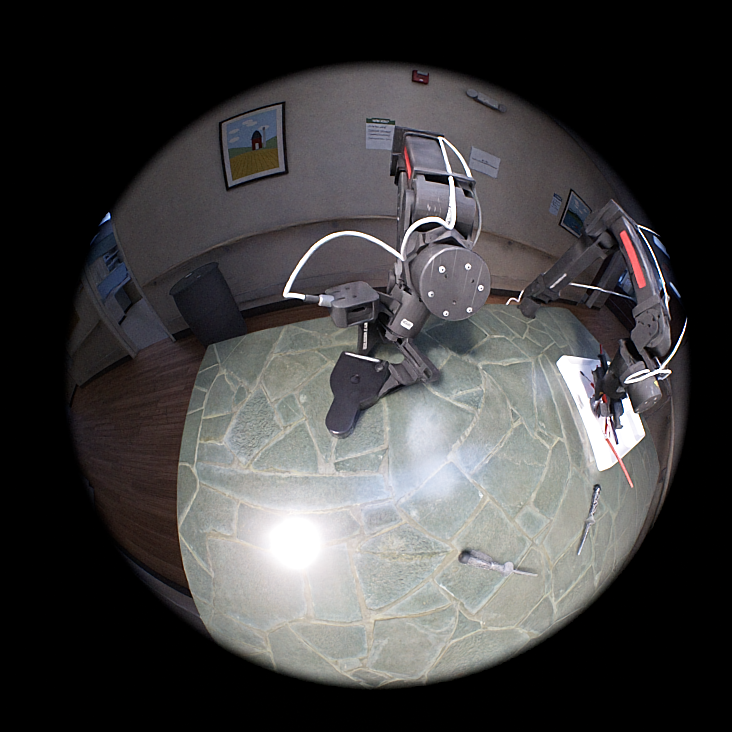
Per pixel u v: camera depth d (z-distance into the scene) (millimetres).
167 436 904
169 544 444
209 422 251
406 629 97
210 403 272
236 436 245
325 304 171
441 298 140
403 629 98
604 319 2781
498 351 377
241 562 135
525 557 143
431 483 225
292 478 220
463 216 135
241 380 306
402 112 519
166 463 785
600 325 2447
